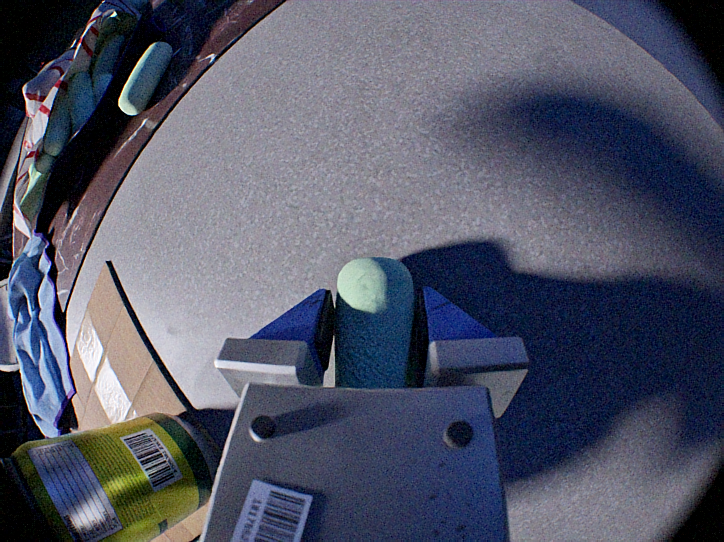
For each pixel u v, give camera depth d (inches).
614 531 3.32
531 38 5.21
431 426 2.32
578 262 4.57
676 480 3.03
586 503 3.77
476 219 5.11
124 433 3.93
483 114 5.29
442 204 5.28
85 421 7.10
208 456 5.21
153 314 6.58
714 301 3.46
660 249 4.09
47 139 6.15
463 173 5.25
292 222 5.90
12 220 28.55
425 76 5.68
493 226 5.02
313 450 2.22
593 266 4.49
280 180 6.10
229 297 6.04
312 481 2.00
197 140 6.96
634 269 4.24
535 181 4.92
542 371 4.52
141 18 7.54
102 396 6.82
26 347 7.73
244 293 5.96
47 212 9.09
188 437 5.07
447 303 3.99
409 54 5.84
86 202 8.24
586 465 3.96
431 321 3.70
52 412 6.81
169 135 7.36
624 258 4.32
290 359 3.16
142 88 7.07
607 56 4.65
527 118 5.07
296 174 6.03
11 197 20.68
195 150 6.92
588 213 4.60
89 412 7.03
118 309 6.85
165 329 6.42
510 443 4.46
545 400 4.42
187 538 5.56
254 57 6.99
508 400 3.22
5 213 20.66
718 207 3.54
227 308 6.02
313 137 6.06
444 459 2.06
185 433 5.10
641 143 4.35
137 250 7.03
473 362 2.91
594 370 4.25
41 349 7.84
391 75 5.86
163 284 6.59
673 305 3.87
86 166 8.76
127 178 7.68
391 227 5.44
